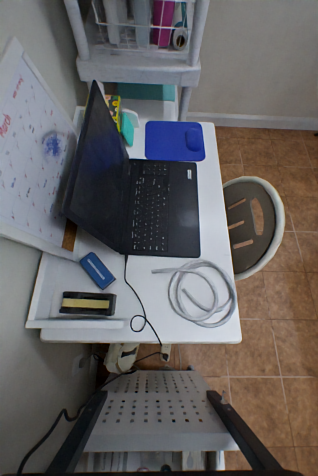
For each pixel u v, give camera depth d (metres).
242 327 1.197
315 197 1.566
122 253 0.552
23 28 0.431
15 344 0.431
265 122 1.767
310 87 1.492
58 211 0.489
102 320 0.461
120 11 0.619
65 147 0.532
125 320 0.479
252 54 1.302
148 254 0.554
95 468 0.627
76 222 0.352
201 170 0.690
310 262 1.365
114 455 0.616
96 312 0.480
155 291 0.535
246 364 1.127
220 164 1.646
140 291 0.534
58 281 0.534
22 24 0.428
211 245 0.590
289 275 1.326
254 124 1.788
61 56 0.610
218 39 1.231
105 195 0.472
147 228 0.581
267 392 1.082
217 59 1.331
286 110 1.670
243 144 1.738
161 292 0.535
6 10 0.381
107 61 0.617
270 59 1.327
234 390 1.080
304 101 1.594
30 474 0.298
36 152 0.428
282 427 1.030
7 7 0.383
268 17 1.134
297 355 1.154
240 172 1.624
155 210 0.603
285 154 1.715
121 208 0.577
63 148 0.523
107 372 1.086
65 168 0.527
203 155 0.710
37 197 0.424
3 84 0.355
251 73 1.408
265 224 0.586
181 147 0.720
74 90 0.716
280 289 1.289
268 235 0.571
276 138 1.780
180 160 0.699
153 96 1.023
